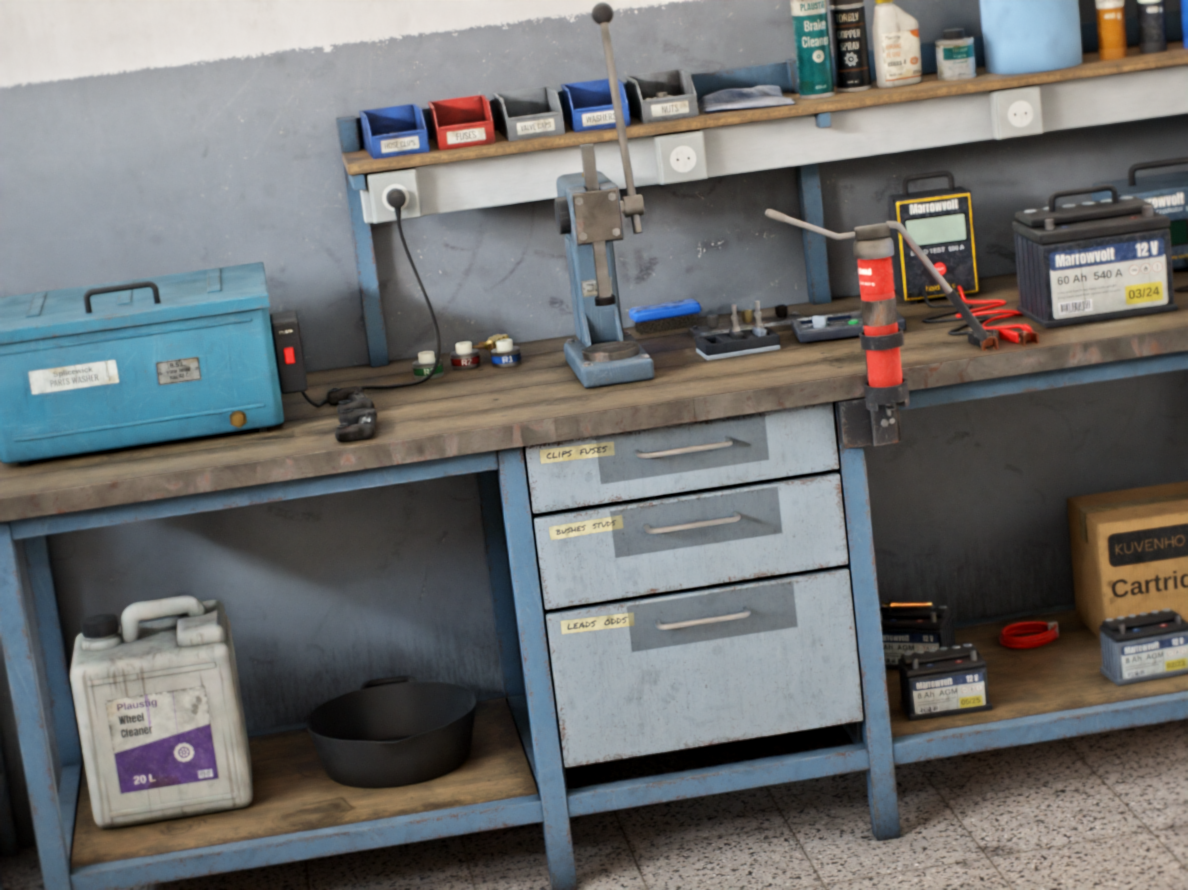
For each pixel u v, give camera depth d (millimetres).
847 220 5442
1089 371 4877
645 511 4813
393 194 5028
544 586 4817
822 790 5293
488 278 5367
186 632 4972
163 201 5247
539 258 5372
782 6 5331
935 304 5292
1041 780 5214
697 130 5143
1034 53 5201
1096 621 5419
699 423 4792
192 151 5234
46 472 4764
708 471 4813
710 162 5175
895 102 5159
